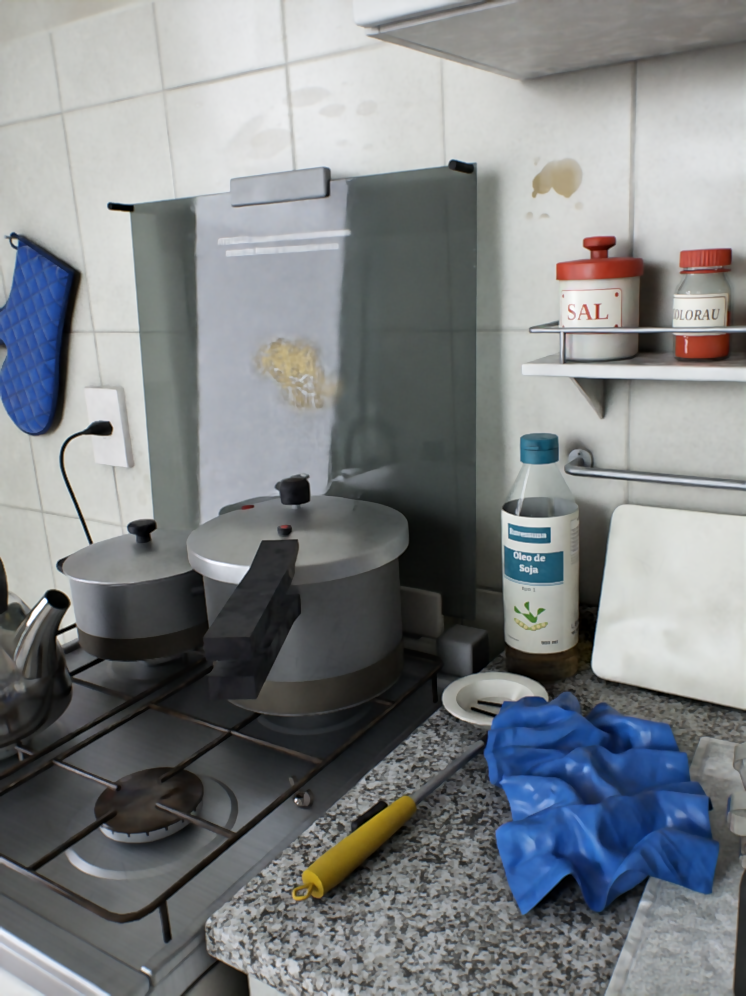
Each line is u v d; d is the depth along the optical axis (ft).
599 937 1.847
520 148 2.856
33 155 4.149
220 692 2.073
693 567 2.793
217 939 1.943
